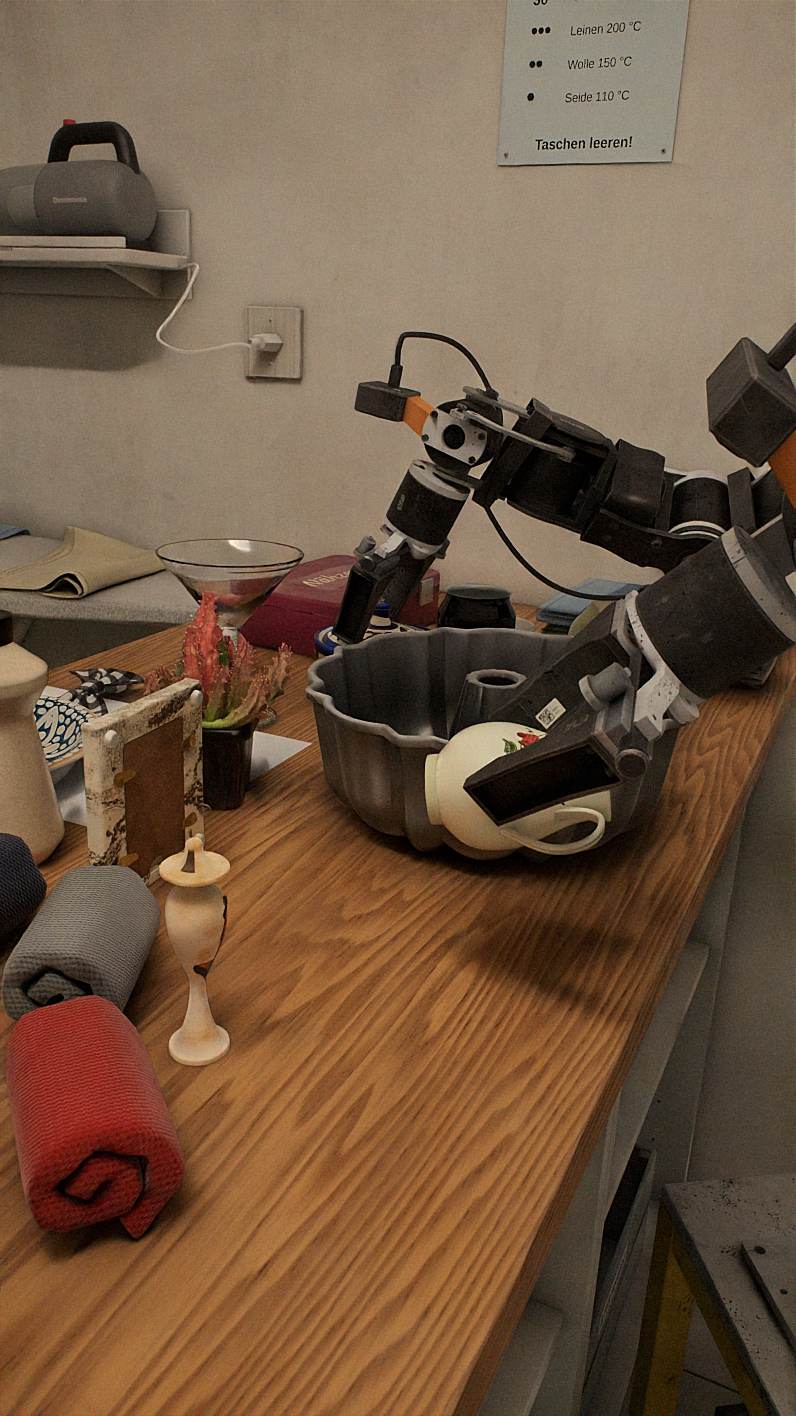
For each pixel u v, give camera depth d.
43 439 1.631
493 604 0.877
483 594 0.927
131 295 1.483
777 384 0.393
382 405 0.885
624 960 0.587
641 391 1.234
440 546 0.926
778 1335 0.861
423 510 0.894
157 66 1.379
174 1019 0.520
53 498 1.656
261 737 0.882
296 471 1.458
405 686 0.844
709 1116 1.464
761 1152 1.445
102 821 0.589
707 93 1.121
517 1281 0.391
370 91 1.271
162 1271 0.382
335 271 1.353
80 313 1.538
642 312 1.210
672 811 0.777
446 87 1.232
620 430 1.257
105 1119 0.377
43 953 0.478
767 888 1.337
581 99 1.172
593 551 1.312
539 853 0.663
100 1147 0.375
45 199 1.359
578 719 0.450
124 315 1.507
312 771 0.820
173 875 0.460
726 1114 1.452
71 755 0.749
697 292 1.179
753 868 1.338
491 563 1.374
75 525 1.652
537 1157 0.443
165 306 1.474
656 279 1.194
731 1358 0.877
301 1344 0.357
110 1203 0.383
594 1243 0.820
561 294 1.242
